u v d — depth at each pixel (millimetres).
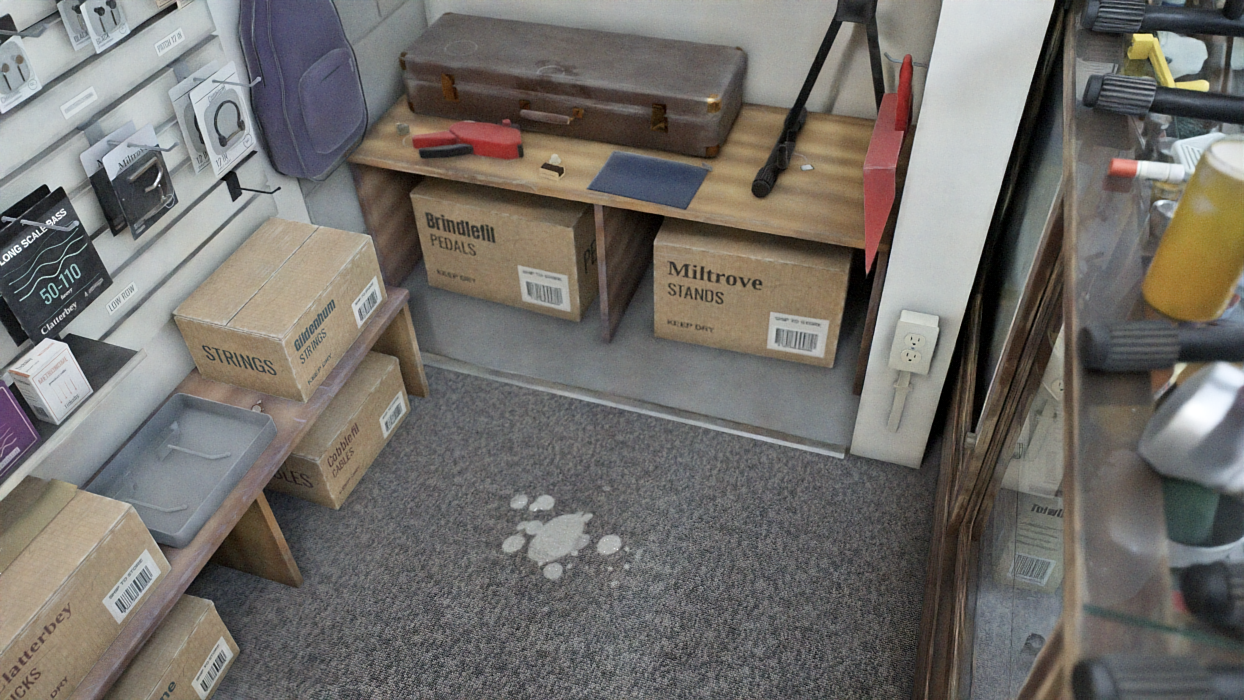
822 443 1981
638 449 1988
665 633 1676
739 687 1598
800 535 1818
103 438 1595
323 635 1694
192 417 1670
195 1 1571
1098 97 1051
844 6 1777
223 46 1679
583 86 1994
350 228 2180
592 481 1930
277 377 1663
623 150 2060
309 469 1820
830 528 1828
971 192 1485
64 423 1321
